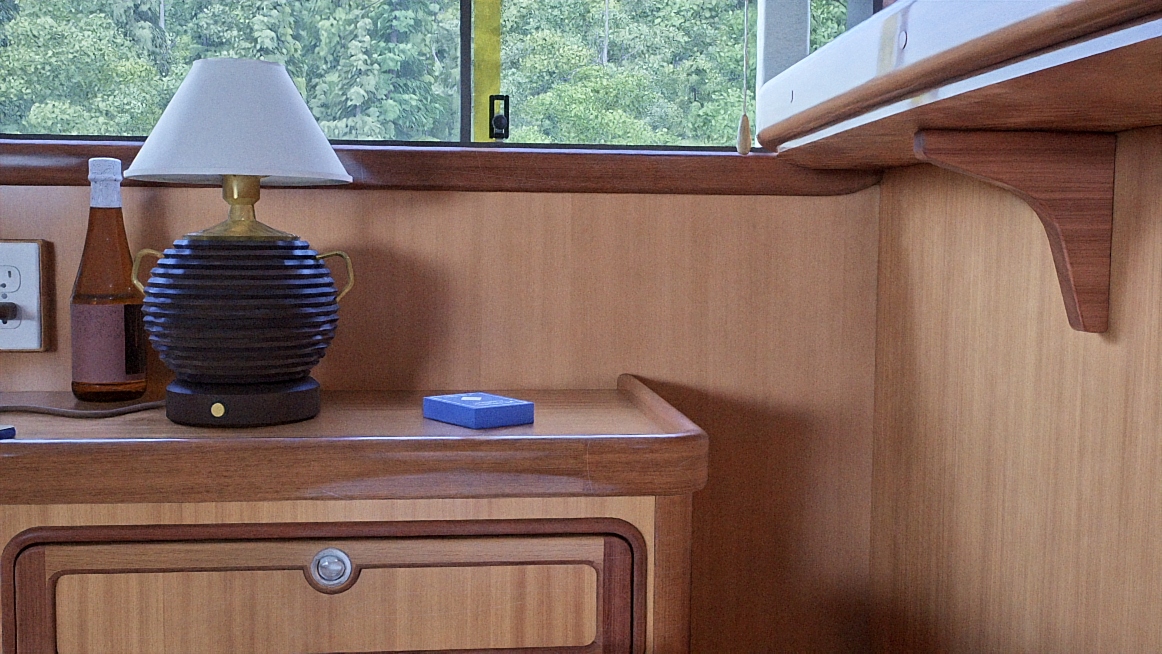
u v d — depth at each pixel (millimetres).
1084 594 910
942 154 852
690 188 1316
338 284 1298
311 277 1066
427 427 1049
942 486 1176
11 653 874
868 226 1355
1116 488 866
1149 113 747
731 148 1365
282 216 1286
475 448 887
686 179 1313
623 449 899
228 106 1014
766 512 1369
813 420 1367
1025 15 539
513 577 909
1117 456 865
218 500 871
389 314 1306
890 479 1317
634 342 1337
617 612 915
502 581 909
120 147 1248
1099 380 889
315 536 892
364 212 1295
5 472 853
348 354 1305
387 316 1306
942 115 769
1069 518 933
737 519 1366
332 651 899
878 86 737
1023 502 1008
